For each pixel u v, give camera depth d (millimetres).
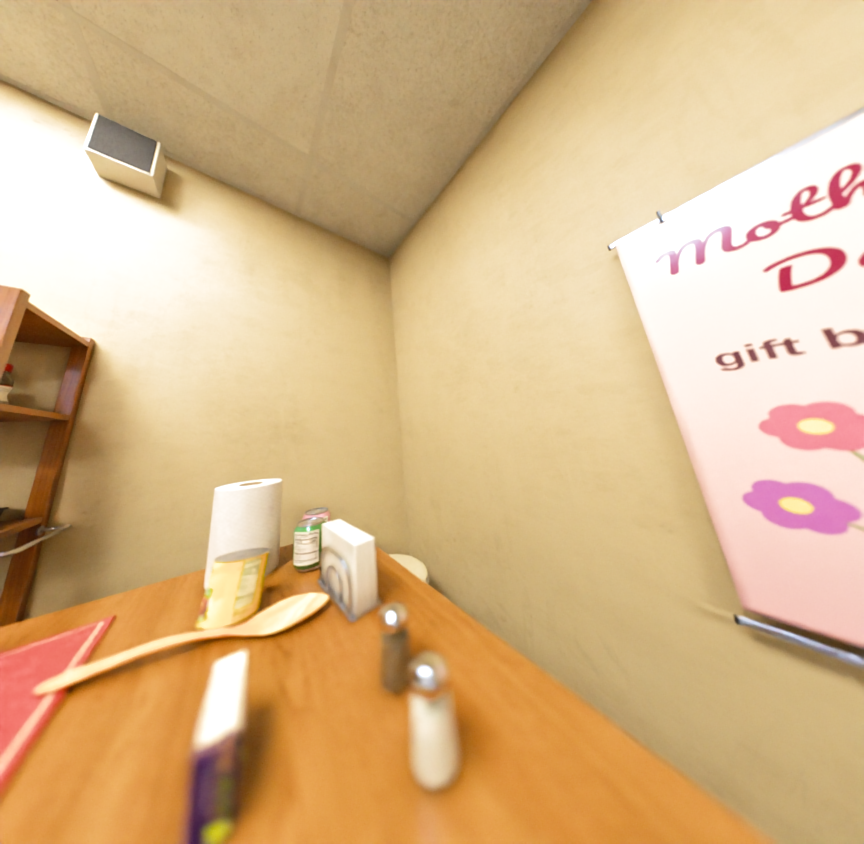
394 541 1146
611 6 633
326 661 287
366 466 1155
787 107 406
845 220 340
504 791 176
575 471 623
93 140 770
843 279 338
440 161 1052
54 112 809
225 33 694
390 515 1166
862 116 336
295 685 260
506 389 806
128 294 808
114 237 822
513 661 273
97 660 306
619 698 523
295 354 1086
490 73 801
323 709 236
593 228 630
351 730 217
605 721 213
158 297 852
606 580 556
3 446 603
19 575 560
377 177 1102
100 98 806
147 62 737
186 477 783
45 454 620
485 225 933
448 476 999
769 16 428
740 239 413
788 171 380
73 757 210
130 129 836
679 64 518
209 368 888
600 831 156
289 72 774
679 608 463
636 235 528
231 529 462
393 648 255
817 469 343
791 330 368
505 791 175
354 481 1103
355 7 664
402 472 1264
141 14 656
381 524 1129
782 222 381
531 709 226
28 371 653
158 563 705
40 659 307
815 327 352
